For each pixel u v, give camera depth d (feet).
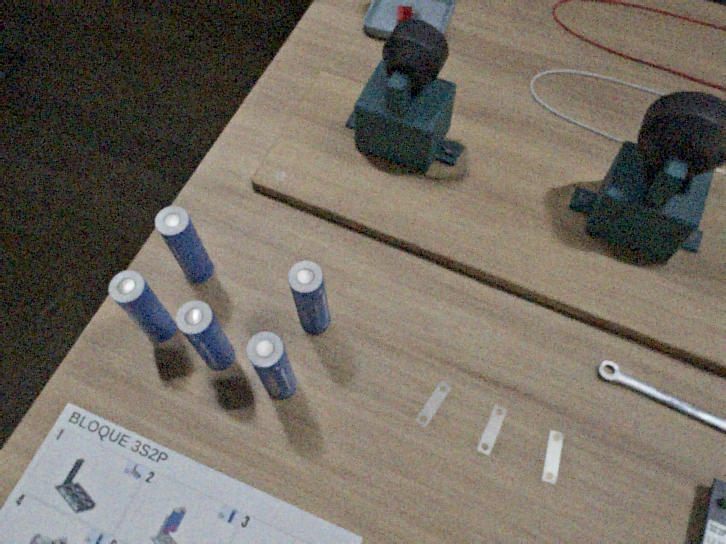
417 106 1.478
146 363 1.432
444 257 1.494
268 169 1.609
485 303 1.478
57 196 4.628
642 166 1.391
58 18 5.425
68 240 4.463
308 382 1.404
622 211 1.383
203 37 5.290
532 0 1.905
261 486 1.310
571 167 1.591
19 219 4.549
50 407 1.393
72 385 1.414
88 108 4.983
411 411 1.371
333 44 1.845
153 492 1.308
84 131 4.884
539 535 1.257
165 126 4.888
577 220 1.524
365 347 1.437
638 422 1.350
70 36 5.329
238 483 1.312
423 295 1.490
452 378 1.401
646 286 1.444
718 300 1.425
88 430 1.367
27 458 1.346
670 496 1.284
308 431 1.357
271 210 1.602
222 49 5.226
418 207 1.550
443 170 1.596
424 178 1.587
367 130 1.540
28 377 4.030
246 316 1.477
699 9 1.874
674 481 1.296
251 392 1.397
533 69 1.787
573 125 1.698
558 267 1.470
